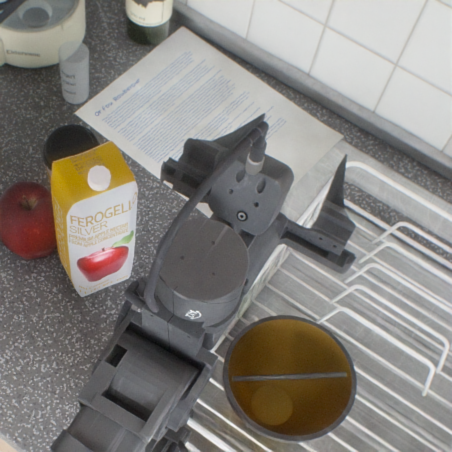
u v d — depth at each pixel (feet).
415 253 2.979
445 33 2.689
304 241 1.935
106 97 3.219
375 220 2.966
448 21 2.648
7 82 3.233
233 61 3.333
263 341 2.522
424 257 2.973
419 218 3.023
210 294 1.571
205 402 2.686
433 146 3.105
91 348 2.739
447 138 3.030
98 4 3.443
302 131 3.187
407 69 2.903
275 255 2.610
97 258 2.560
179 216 1.442
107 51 3.329
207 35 3.359
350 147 3.149
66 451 1.644
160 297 1.668
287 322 2.463
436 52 2.769
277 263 2.840
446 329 2.846
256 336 2.496
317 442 2.642
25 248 2.686
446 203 3.052
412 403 2.717
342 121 3.221
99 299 2.823
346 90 3.171
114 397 1.722
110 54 3.322
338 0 2.864
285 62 3.252
